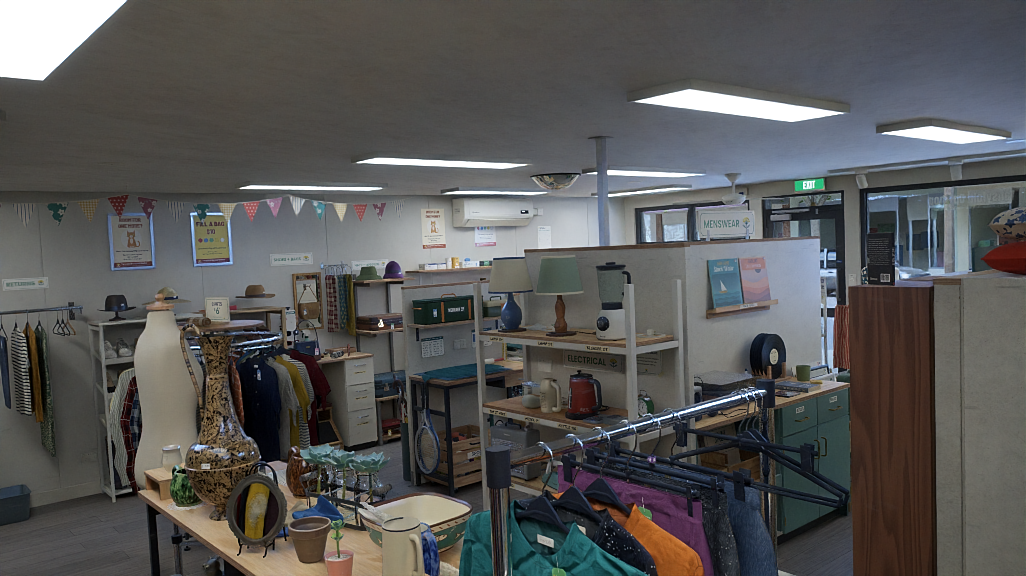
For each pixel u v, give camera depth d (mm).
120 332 6431
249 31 2040
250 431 4760
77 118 3136
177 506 2655
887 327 2795
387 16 1963
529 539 1313
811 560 4424
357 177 6066
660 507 1348
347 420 7248
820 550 4558
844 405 5004
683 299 3951
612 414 4152
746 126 4205
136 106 2949
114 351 6161
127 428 4461
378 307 7984
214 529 2414
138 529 5435
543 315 4745
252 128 3564
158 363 2998
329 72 2537
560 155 5182
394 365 8119
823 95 3363
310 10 1888
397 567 1624
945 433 2671
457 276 8616
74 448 6230
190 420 3101
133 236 6477
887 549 2853
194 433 3118
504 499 1200
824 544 4644
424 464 5998
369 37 2147
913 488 2767
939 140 4968
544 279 4122
